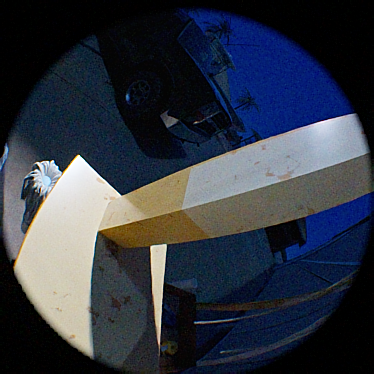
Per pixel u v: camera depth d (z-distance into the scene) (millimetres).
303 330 461
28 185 280
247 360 826
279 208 94
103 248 167
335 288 492
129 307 155
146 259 218
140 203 148
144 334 147
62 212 137
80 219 155
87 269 137
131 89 2320
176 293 951
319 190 76
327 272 2748
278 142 96
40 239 104
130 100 2381
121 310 144
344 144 61
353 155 54
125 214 152
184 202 113
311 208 88
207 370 816
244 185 92
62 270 112
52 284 95
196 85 1955
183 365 611
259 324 1738
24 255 82
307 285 2737
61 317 83
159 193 139
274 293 3591
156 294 201
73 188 159
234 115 10494
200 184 116
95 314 116
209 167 122
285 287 3745
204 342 1673
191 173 131
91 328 102
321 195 79
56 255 113
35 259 91
